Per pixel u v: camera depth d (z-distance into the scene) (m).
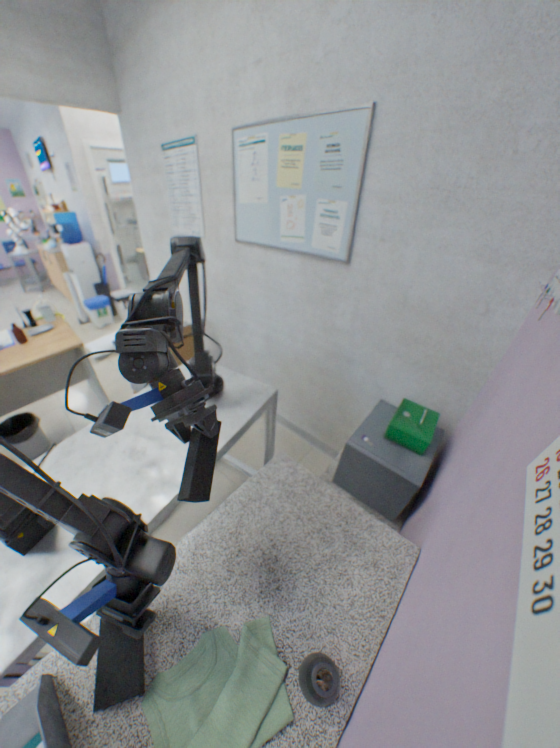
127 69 1.445
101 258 3.293
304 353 1.523
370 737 0.270
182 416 0.366
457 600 0.292
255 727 0.332
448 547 0.422
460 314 0.890
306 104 0.905
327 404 1.577
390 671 0.334
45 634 0.279
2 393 1.523
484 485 0.425
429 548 0.517
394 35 0.658
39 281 4.363
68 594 0.469
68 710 0.338
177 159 1.499
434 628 0.301
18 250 4.088
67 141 2.526
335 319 1.276
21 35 1.182
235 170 1.252
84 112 2.489
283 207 1.171
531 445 0.334
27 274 5.201
